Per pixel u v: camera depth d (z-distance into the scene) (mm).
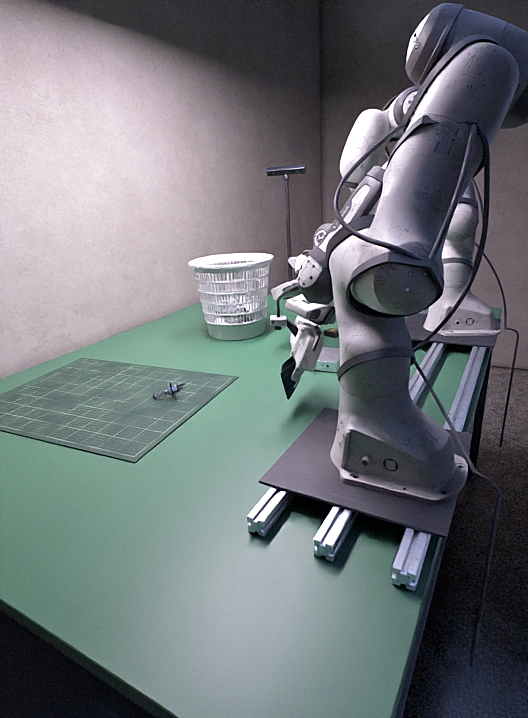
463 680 1203
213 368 1328
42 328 1508
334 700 446
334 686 458
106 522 718
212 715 440
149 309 1936
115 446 935
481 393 1837
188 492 777
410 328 1443
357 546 635
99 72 1567
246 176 2445
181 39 1886
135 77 1705
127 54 1659
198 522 704
